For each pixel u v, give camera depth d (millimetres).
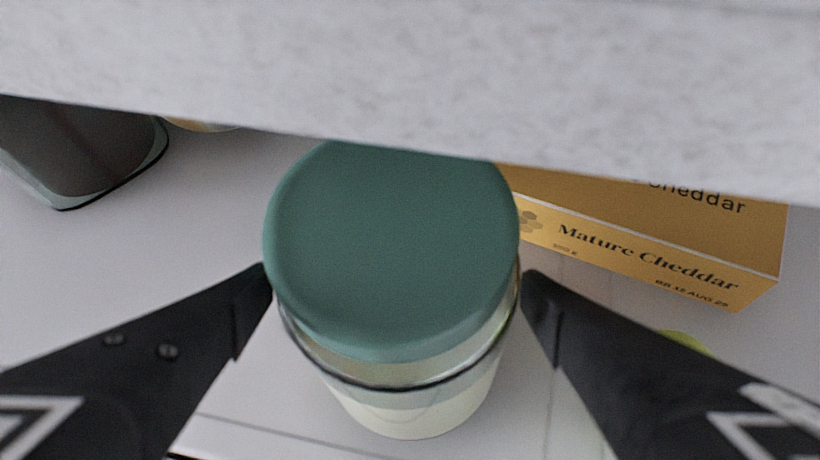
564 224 230
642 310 236
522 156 88
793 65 62
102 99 100
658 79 68
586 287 243
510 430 215
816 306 231
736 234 212
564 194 226
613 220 219
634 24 62
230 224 272
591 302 116
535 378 224
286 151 292
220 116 97
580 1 61
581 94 73
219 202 279
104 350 83
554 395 221
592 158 84
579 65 69
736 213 217
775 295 235
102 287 259
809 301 233
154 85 93
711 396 74
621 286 242
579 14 63
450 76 76
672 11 60
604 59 68
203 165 291
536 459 209
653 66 67
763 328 228
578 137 81
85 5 80
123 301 254
